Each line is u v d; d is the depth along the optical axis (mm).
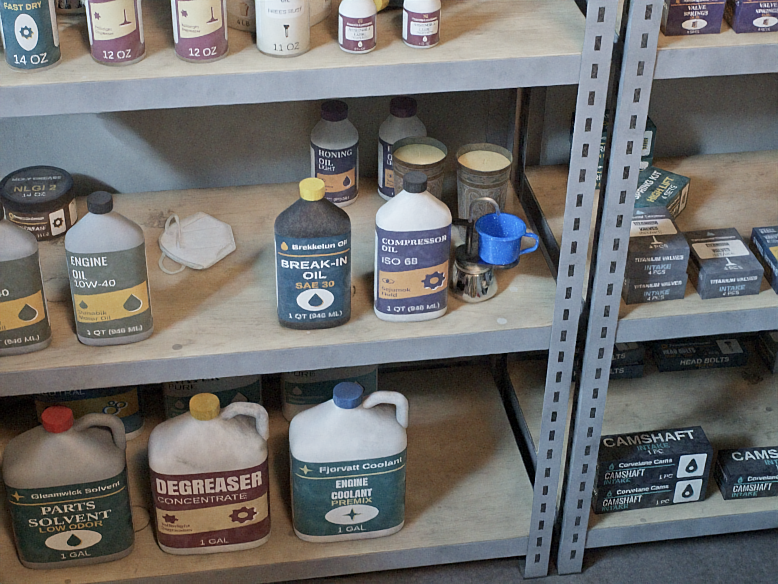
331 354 1902
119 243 1785
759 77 2289
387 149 2141
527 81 1699
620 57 1723
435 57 1672
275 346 1886
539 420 2414
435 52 1683
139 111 2143
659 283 1967
